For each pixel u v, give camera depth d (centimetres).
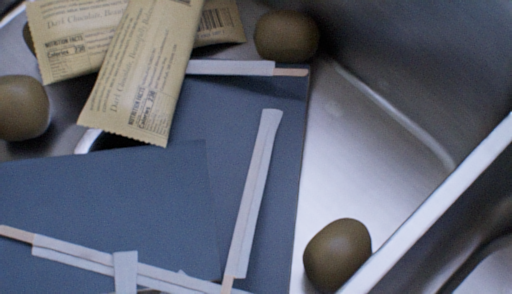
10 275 47.8
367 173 56.6
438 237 36.1
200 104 57.4
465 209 36.7
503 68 45.0
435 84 52.1
